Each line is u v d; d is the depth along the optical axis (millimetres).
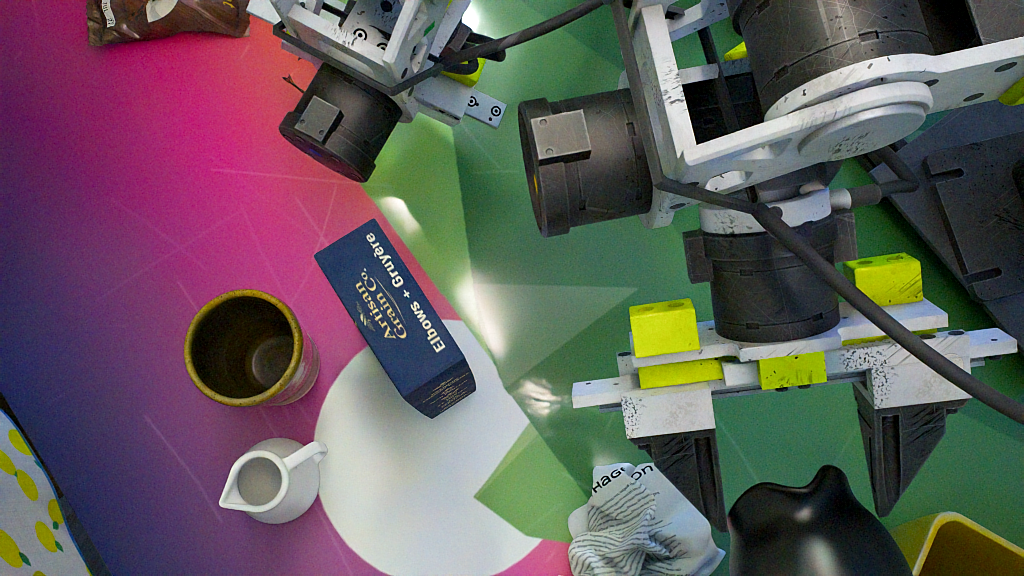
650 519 682
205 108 755
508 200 738
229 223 733
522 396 703
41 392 703
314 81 509
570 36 770
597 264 726
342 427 697
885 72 266
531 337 713
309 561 676
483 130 751
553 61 765
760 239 368
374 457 693
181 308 717
